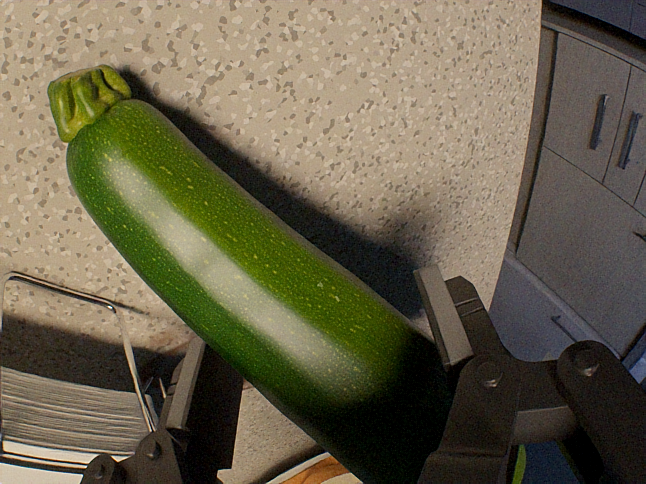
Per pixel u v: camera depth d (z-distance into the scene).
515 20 0.176
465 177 0.229
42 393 0.112
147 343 0.181
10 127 0.097
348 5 0.134
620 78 0.931
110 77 0.095
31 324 0.139
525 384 0.071
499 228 0.285
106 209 0.091
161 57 0.114
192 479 0.084
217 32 0.118
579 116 1.151
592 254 1.334
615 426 0.050
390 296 0.261
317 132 0.163
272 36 0.129
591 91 1.058
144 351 0.183
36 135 0.104
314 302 0.099
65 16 0.088
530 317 1.764
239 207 0.101
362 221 0.207
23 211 0.115
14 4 0.075
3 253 0.117
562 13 1.198
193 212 0.093
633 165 1.025
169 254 0.093
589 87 1.058
